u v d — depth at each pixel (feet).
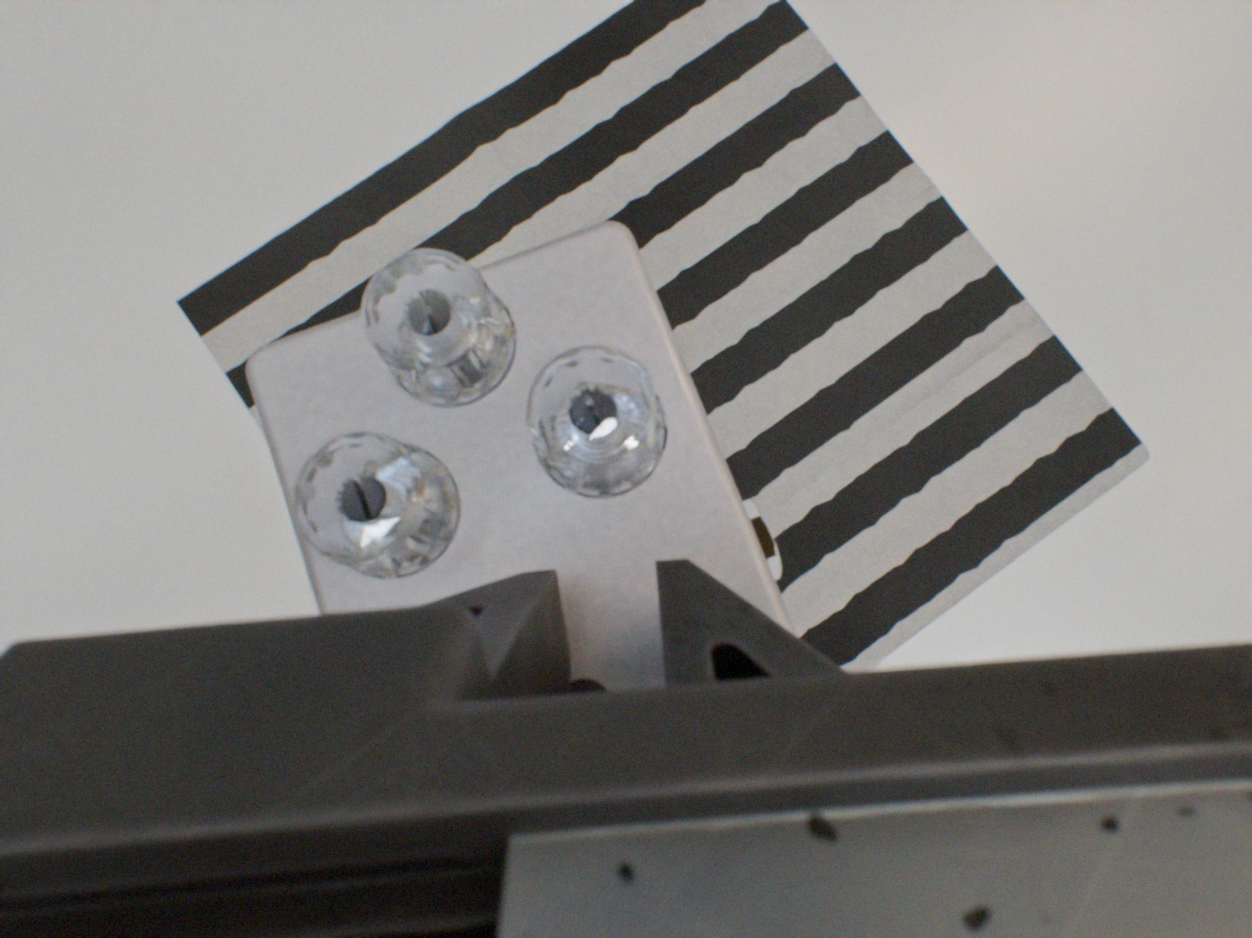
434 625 0.169
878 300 1.123
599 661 0.348
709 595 0.302
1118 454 1.096
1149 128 1.158
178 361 1.113
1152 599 1.074
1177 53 1.172
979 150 1.154
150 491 1.090
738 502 0.360
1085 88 1.165
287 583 1.075
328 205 1.139
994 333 1.116
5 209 1.140
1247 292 1.127
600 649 0.349
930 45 1.174
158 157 1.150
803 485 1.089
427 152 1.149
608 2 1.182
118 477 1.093
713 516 0.358
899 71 1.169
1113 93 1.164
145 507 1.087
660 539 0.357
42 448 1.097
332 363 0.375
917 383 1.108
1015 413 1.102
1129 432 1.099
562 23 1.178
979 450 1.096
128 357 1.114
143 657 0.167
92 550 1.080
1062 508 1.086
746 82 1.162
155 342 1.116
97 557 1.079
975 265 1.129
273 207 1.141
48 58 1.169
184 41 1.173
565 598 0.353
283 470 0.367
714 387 1.105
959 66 1.170
